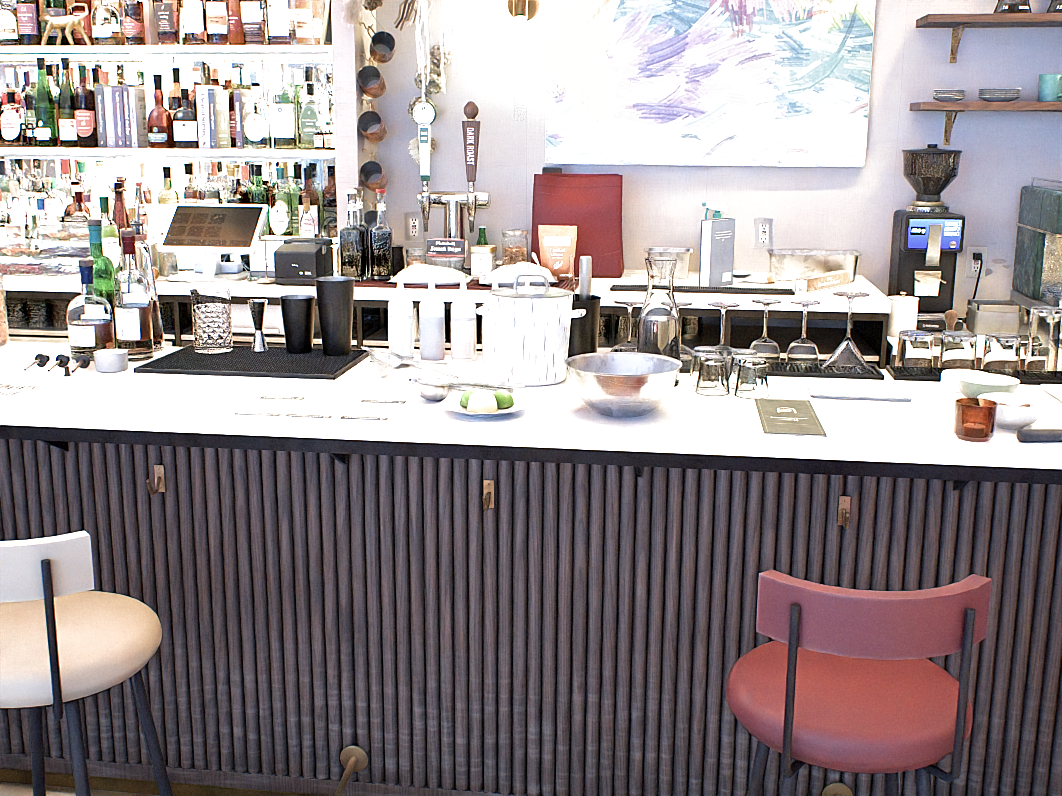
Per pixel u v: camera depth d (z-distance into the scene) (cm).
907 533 238.0
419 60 421.9
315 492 252.3
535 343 247.7
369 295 402.0
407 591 254.8
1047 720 241.0
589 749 256.3
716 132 438.6
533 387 249.7
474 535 249.2
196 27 432.2
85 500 259.8
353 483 250.5
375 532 252.5
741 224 448.8
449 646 255.7
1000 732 243.0
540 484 245.3
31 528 263.3
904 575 239.8
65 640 198.8
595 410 225.3
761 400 237.6
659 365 233.8
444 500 248.5
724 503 240.5
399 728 261.8
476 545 249.8
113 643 198.9
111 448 256.4
